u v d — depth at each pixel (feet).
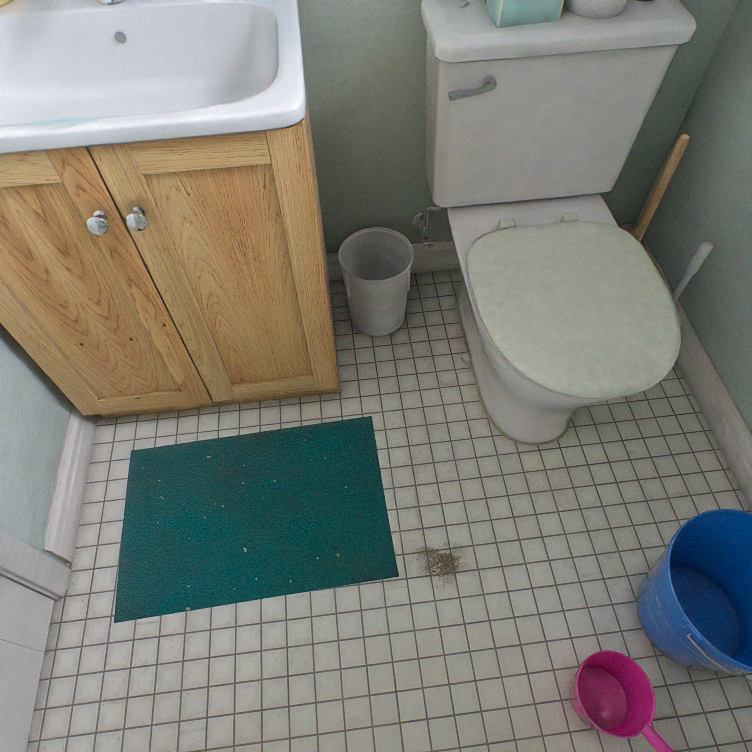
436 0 3.486
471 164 3.922
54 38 3.197
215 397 4.415
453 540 4.152
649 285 3.605
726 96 4.088
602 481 4.385
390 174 4.703
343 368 5.018
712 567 3.874
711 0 3.854
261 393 4.447
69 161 2.644
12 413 3.666
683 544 3.719
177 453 4.547
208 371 4.125
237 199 2.959
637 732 3.199
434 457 4.524
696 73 4.282
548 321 3.447
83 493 4.397
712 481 4.368
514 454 4.525
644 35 3.260
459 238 4.095
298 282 3.479
